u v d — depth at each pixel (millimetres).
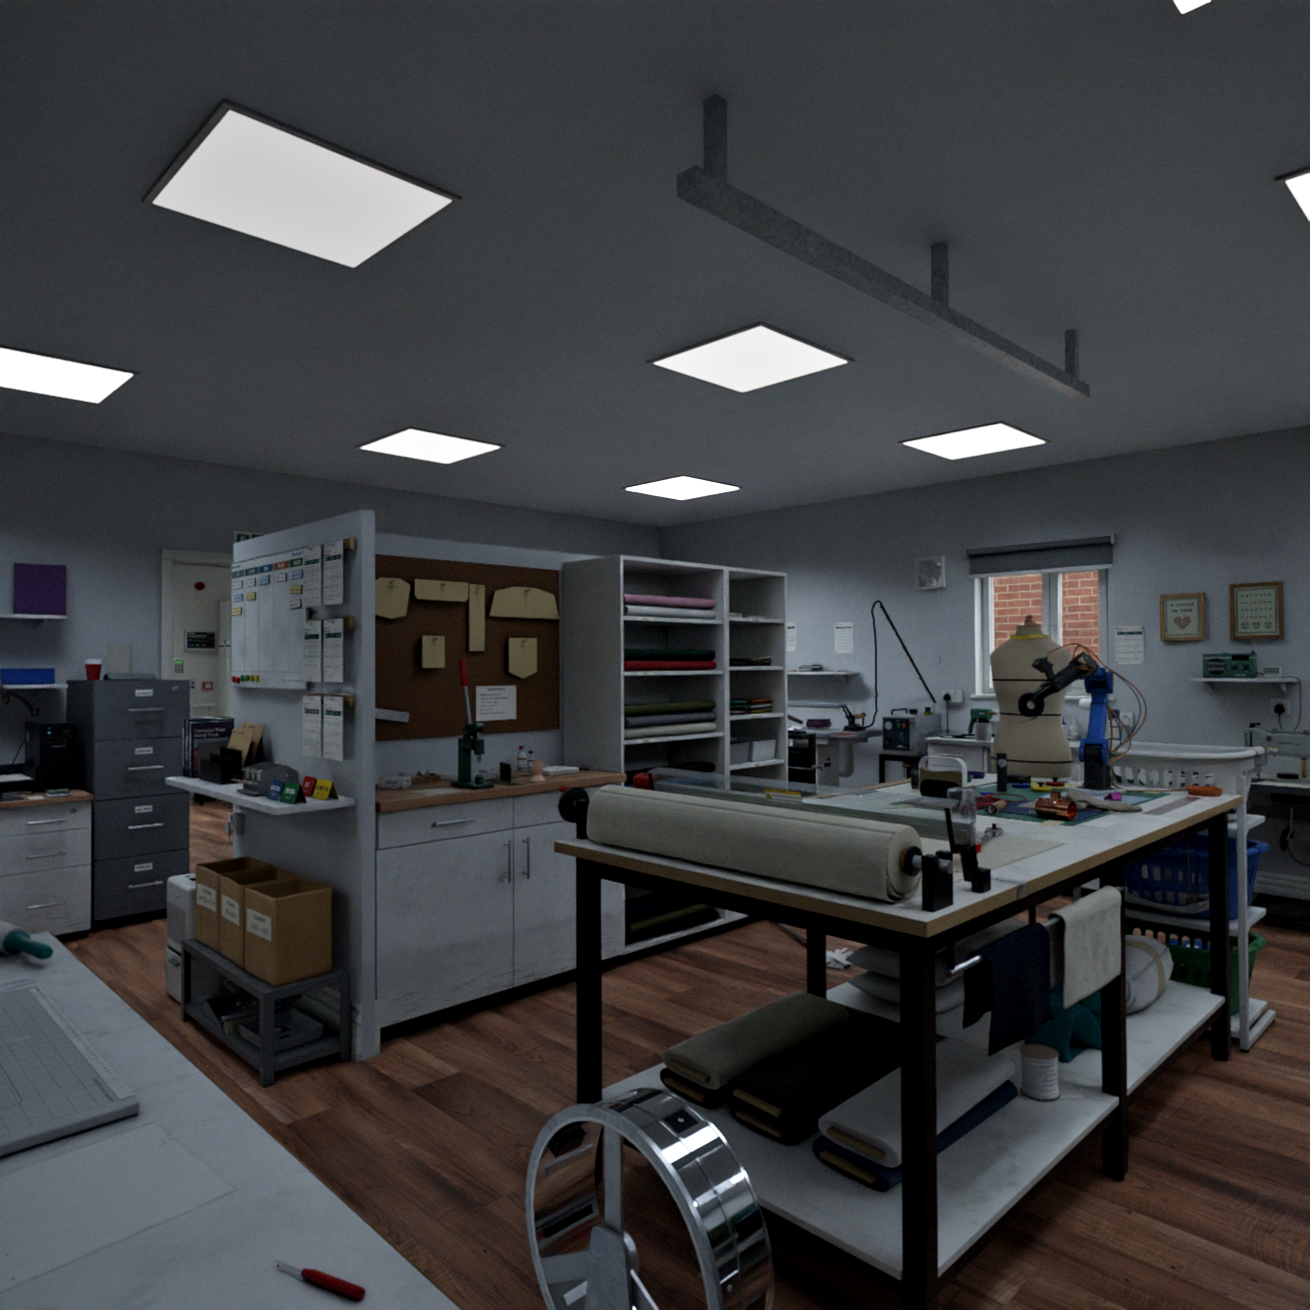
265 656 3790
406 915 3369
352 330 3543
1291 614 5076
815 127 2218
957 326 2863
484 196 2536
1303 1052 3236
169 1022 3561
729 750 4718
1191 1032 2886
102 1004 1325
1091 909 2205
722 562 8089
